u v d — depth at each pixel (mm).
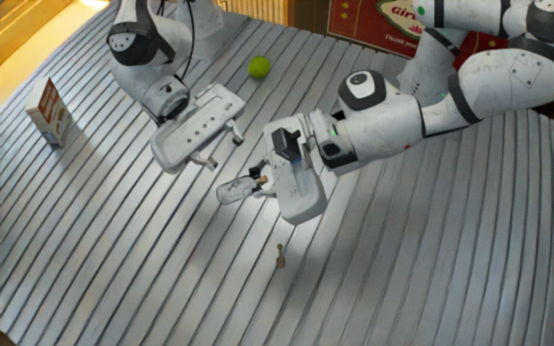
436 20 773
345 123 610
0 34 2475
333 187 929
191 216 885
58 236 840
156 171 951
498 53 544
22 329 699
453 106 630
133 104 1096
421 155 986
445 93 1016
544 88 511
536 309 741
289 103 1082
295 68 1167
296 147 599
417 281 796
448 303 765
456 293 777
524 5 621
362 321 749
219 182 934
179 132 664
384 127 581
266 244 859
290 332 738
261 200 908
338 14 2143
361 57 1204
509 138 1028
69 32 2848
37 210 887
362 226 885
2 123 1064
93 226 860
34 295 750
